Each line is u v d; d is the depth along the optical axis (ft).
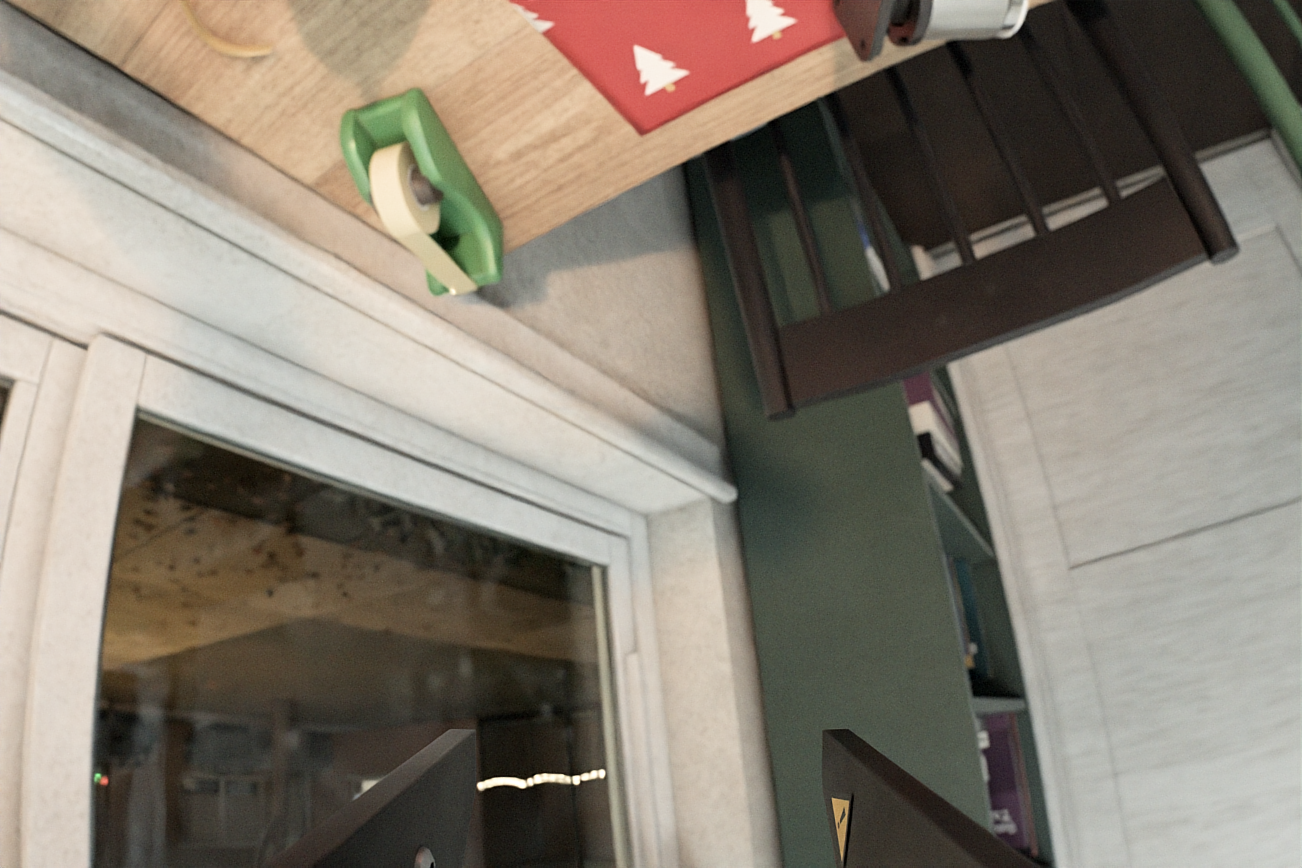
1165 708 4.313
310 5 1.233
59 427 1.511
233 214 1.509
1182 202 1.574
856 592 3.070
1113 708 4.504
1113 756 4.403
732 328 3.811
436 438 2.482
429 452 2.441
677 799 3.007
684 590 3.300
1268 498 4.303
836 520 3.214
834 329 2.060
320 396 2.103
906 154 5.081
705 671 3.127
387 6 1.268
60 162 1.245
